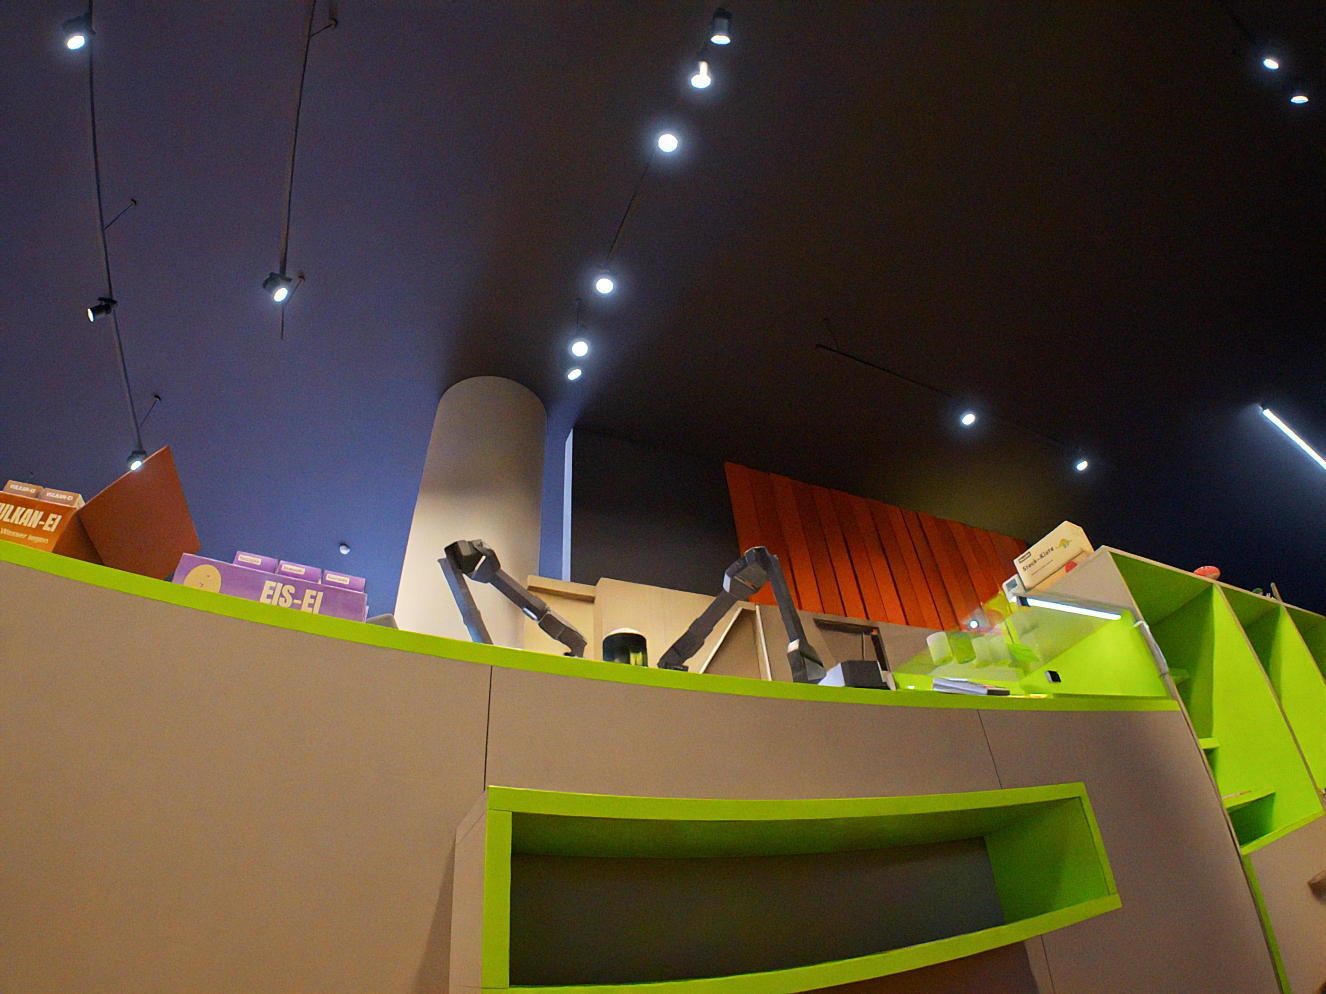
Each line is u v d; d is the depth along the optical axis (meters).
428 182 3.812
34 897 0.433
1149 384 5.406
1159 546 7.736
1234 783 1.746
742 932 0.707
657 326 4.797
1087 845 0.749
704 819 0.590
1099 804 1.064
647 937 0.667
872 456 6.002
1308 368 5.245
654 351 4.971
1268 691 1.725
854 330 4.892
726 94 3.510
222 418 5.141
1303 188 3.701
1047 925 0.629
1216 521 7.399
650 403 5.372
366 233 4.033
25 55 2.657
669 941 0.672
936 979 0.734
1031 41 3.172
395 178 3.765
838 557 5.720
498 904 0.473
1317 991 0.964
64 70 2.808
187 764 0.592
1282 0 2.637
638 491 5.332
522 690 0.820
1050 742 1.124
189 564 0.802
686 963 0.660
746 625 4.445
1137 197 3.943
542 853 0.687
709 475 5.800
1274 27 2.795
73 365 4.510
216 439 5.319
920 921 0.789
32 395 4.678
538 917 0.642
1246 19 2.806
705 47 2.924
